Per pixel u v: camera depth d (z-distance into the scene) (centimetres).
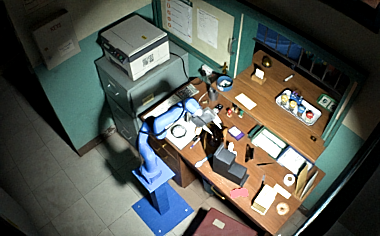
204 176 211.0
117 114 266.6
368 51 132.0
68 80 235.9
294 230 258.3
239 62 217.4
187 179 273.7
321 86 361.2
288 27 157.9
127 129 283.2
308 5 143.6
